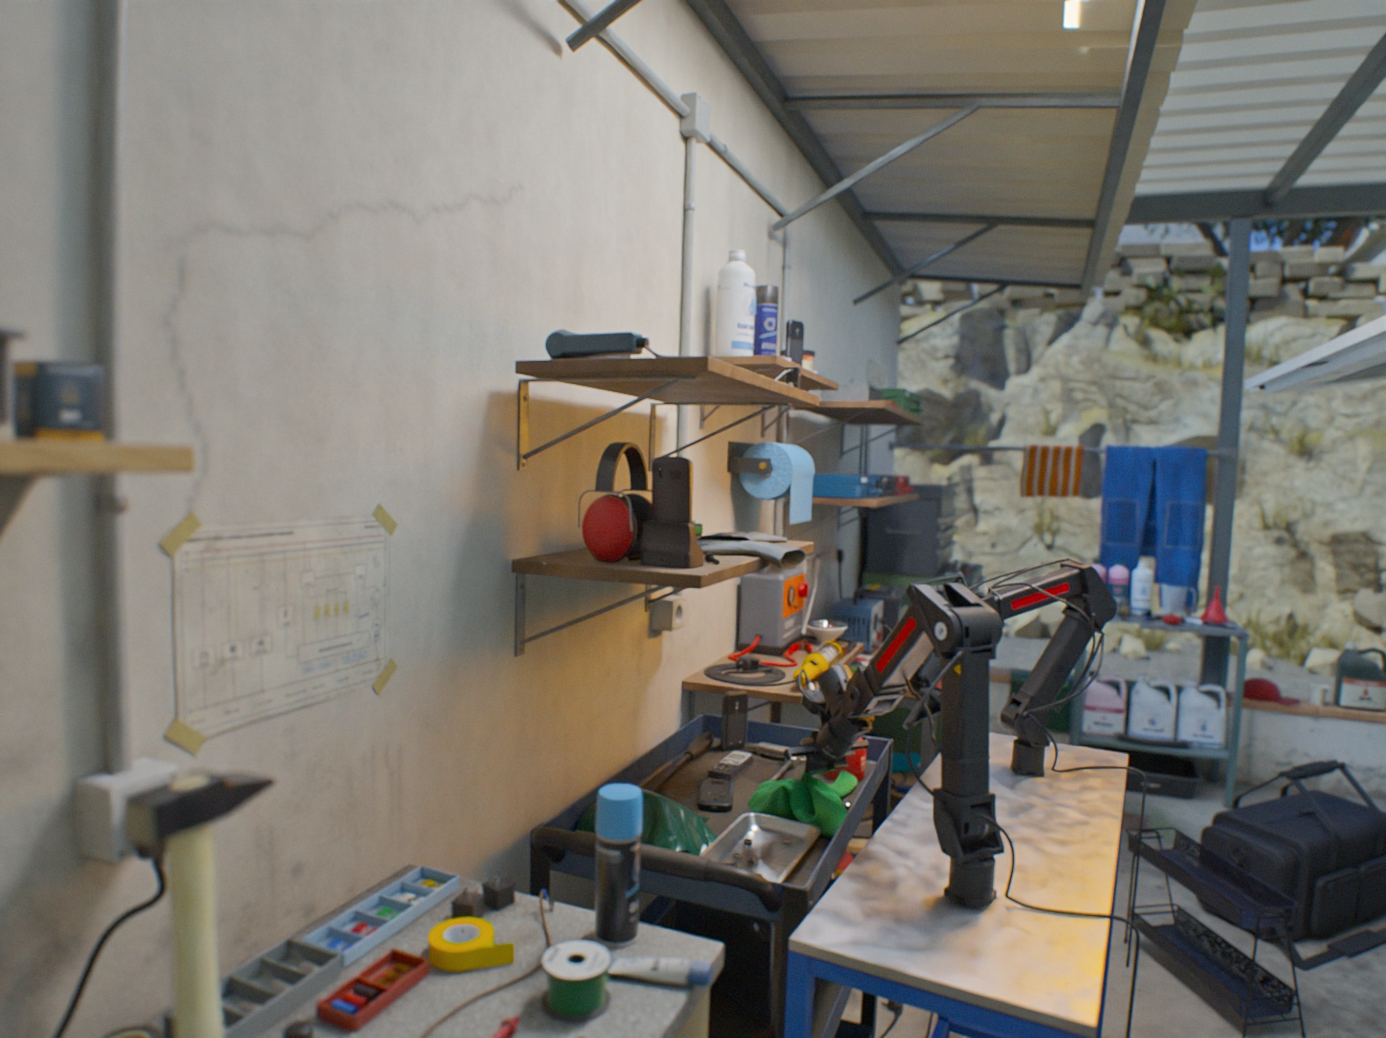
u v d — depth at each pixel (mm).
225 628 856
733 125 2117
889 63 2121
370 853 1070
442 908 1023
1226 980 2290
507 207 1263
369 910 1004
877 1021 2201
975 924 1106
